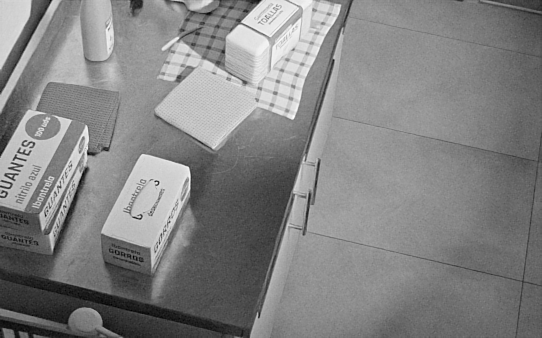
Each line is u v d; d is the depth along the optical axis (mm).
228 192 2196
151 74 2377
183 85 2342
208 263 2091
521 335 3061
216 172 2225
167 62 2399
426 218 3287
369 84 3604
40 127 2102
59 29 2443
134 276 2065
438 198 3335
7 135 2253
